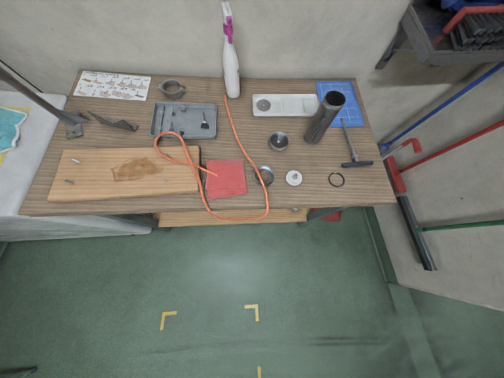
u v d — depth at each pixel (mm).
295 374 1127
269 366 1133
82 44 679
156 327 1174
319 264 1355
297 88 792
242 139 682
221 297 1246
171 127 672
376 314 1263
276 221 1236
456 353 1217
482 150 823
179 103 703
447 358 1205
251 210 1255
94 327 1164
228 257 1339
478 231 841
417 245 1046
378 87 898
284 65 761
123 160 593
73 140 640
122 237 1356
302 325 1214
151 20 612
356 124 730
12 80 498
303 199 605
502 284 781
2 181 607
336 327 1222
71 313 1185
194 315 1203
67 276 1255
